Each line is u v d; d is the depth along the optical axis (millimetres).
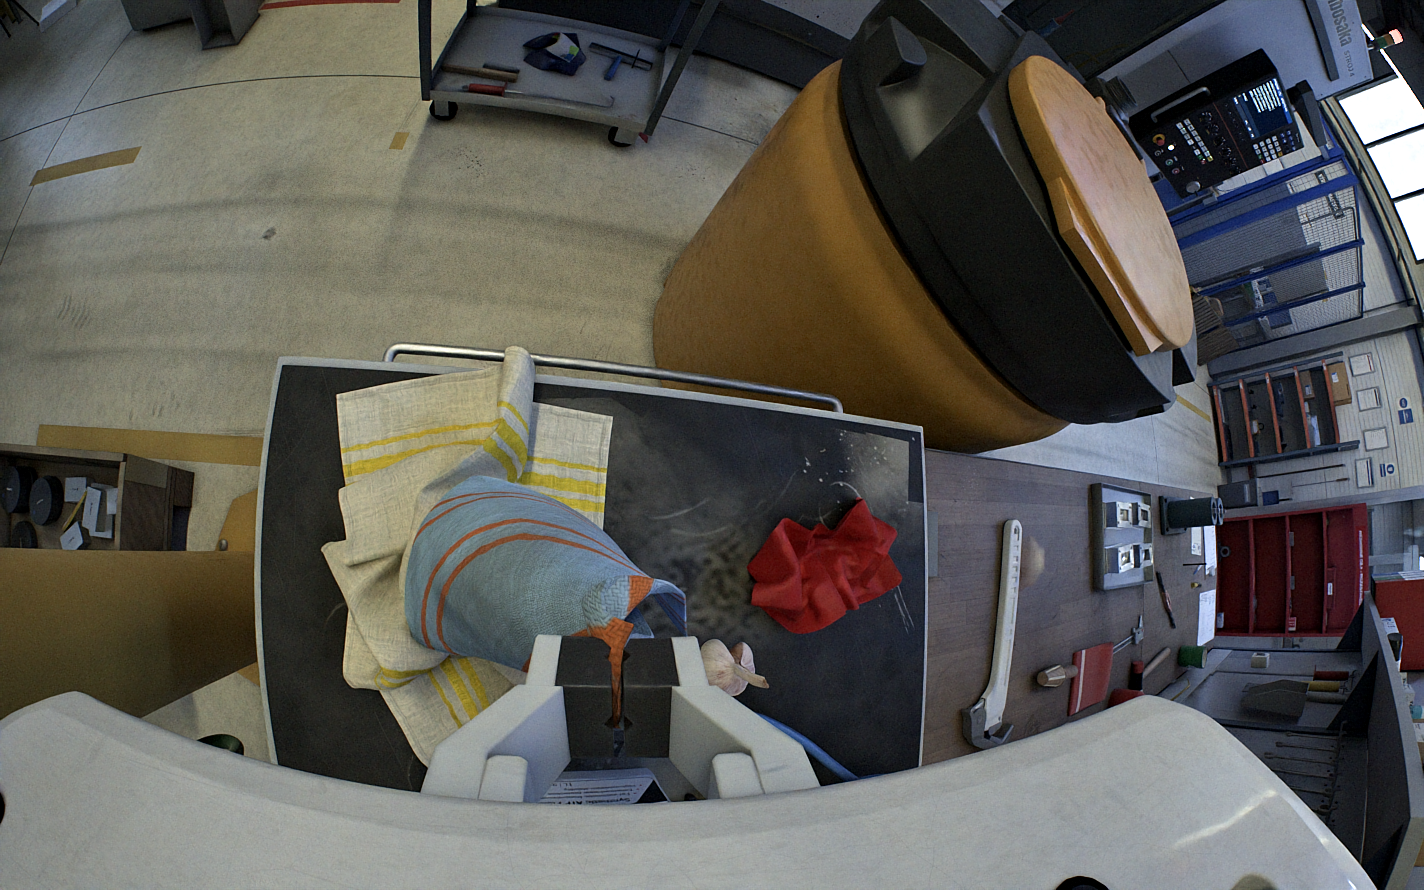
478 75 1192
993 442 932
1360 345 2838
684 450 481
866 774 531
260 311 982
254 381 971
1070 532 974
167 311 809
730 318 1068
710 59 1786
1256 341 4048
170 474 741
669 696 81
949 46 569
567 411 433
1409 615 633
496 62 1229
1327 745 543
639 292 1533
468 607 180
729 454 501
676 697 79
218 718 800
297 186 1030
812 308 851
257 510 301
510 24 1254
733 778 61
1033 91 460
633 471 457
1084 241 457
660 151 1624
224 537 882
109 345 684
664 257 1585
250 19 810
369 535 314
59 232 482
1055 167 460
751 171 931
